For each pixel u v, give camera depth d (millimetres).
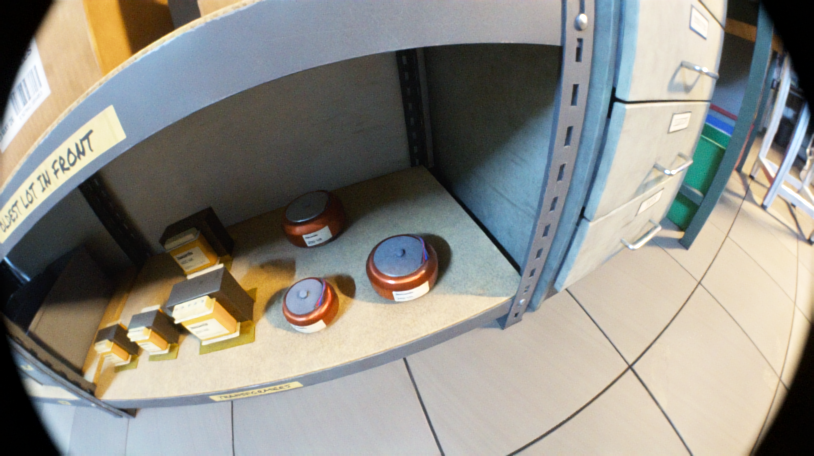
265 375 285
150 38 115
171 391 249
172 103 91
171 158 449
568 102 171
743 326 227
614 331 347
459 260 410
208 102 100
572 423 257
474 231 457
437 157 655
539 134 286
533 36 133
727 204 497
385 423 308
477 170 475
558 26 132
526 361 351
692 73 179
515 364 351
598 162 233
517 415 289
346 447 281
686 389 217
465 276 384
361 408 329
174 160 455
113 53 77
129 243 496
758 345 178
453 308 344
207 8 83
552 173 213
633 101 187
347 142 602
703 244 418
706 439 136
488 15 118
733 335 230
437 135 606
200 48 83
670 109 201
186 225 406
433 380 354
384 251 374
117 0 65
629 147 208
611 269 447
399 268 346
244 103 459
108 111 73
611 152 207
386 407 328
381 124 603
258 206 612
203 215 423
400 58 501
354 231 500
